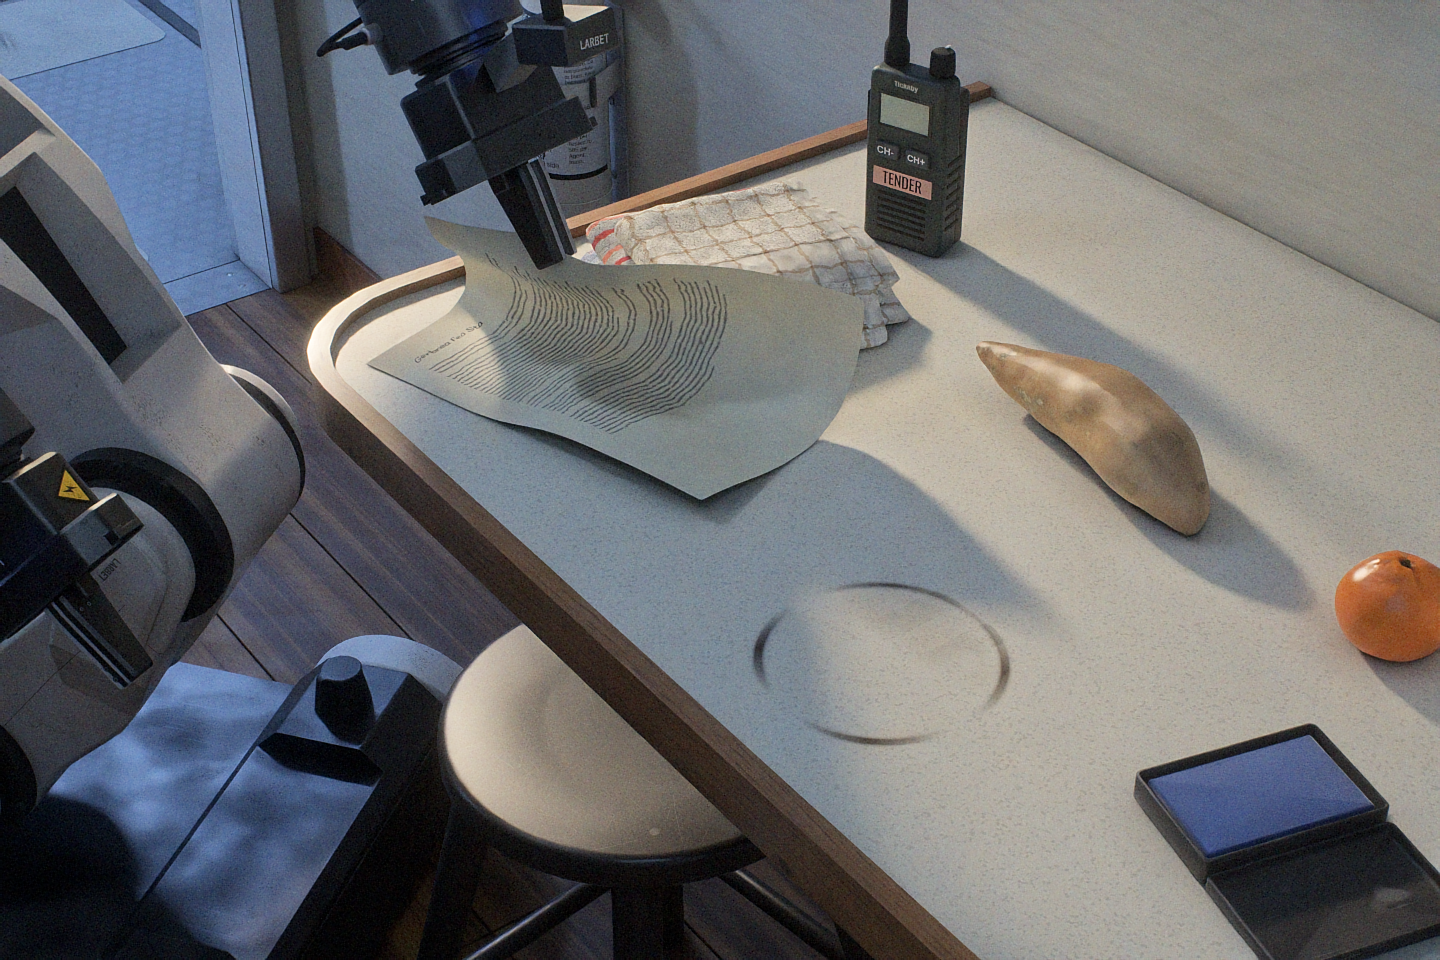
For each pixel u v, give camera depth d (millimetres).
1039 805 1027
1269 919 961
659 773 1479
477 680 1559
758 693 1097
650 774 1479
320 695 1879
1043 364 1275
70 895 1774
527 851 1428
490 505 1236
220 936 1704
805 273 1369
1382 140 1381
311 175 2900
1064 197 1540
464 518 1213
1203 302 1416
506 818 1441
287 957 1699
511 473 1263
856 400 1323
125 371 1507
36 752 1711
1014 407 1314
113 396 1472
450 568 2417
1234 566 1180
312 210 2926
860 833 1013
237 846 1787
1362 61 1372
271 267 2920
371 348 1381
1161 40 1512
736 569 1183
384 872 1855
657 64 2076
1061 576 1174
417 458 1262
